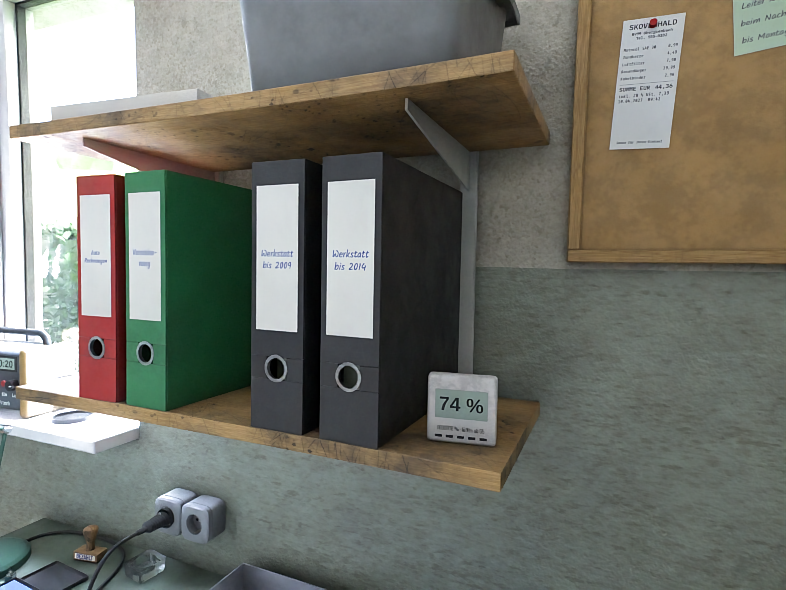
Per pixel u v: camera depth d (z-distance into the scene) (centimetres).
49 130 72.3
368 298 52.6
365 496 88.4
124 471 113.3
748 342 64.7
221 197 72.8
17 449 128.9
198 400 70.4
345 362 54.1
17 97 139.0
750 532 65.4
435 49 52.2
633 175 67.8
